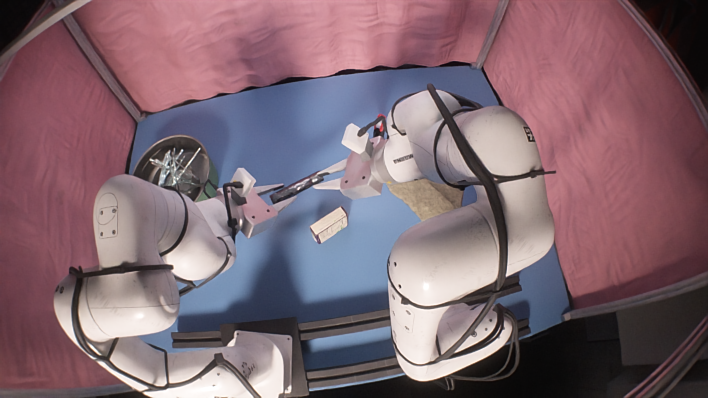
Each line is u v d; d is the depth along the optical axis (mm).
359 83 962
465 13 813
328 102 932
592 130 559
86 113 645
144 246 257
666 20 343
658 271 398
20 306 330
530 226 259
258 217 570
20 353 286
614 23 406
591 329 892
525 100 807
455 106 379
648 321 467
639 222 449
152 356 360
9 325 282
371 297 718
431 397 1340
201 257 377
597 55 491
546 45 651
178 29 683
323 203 808
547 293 709
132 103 855
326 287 727
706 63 320
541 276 727
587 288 634
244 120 910
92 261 609
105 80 710
